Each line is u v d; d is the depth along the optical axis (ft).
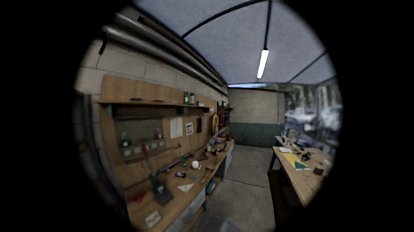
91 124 0.655
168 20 1.661
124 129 1.369
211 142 3.587
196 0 0.995
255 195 2.510
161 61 2.318
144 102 1.538
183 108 2.967
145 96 1.950
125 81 1.334
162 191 1.216
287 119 26.141
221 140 6.038
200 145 4.727
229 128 11.232
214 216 0.954
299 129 12.020
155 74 2.213
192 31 2.386
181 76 3.353
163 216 0.700
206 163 3.104
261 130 8.594
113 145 1.057
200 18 1.768
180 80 3.323
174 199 1.218
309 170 1.134
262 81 7.745
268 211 1.373
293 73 3.986
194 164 2.673
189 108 3.861
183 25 2.063
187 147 3.687
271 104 7.749
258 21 1.470
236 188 3.362
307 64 2.298
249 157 6.768
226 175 4.737
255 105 9.004
